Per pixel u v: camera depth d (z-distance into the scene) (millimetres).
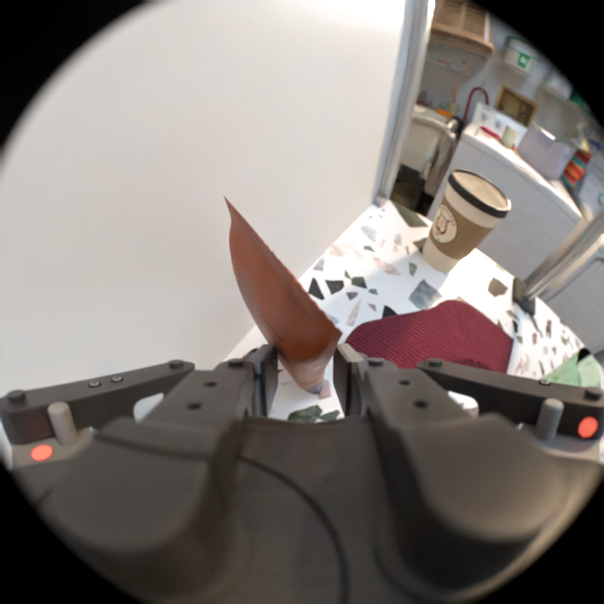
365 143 229
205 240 134
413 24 107
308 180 189
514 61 324
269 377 81
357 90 149
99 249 74
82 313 78
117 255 85
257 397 66
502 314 274
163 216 98
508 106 690
